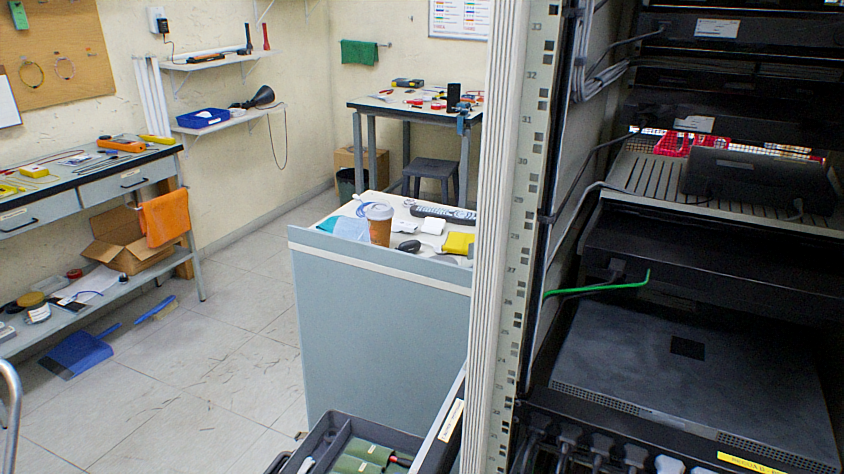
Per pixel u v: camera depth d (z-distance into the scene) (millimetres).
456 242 1531
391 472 1378
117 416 2159
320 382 1726
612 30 1162
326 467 1386
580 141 1087
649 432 741
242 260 3303
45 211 2033
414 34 3682
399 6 3649
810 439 850
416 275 1380
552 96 773
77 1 2282
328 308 1572
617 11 1170
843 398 1008
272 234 3625
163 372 2394
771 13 1068
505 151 549
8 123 2157
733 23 993
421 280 1379
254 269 3209
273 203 3804
